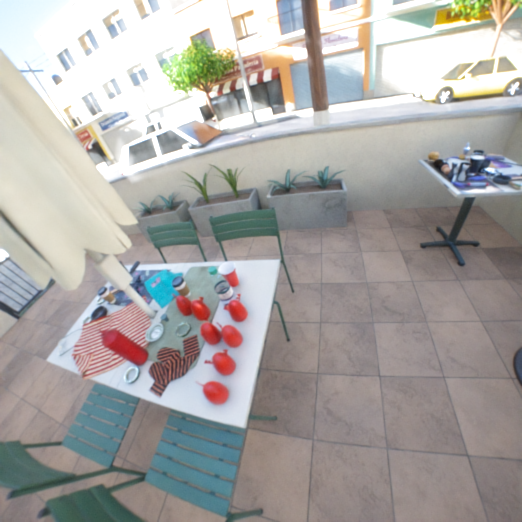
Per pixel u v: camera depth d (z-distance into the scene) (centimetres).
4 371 187.5
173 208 287.8
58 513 41.1
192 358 75.6
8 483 47.1
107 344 66.5
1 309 240.1
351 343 138.9
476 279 144.9
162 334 88.3
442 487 74.2
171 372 72.4
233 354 75.1
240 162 237.7
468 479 73.4
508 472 70.7
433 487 75.1
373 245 202.3
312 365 134.8
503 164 127.0
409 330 133.3
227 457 72.3
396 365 119.7
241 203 238.3
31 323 243.0
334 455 94.7
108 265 74.0
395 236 203.9
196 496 64.0
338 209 219.4
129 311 104.0
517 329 110.9
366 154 202.3
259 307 88.5
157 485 68.2
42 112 45.8
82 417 94.1
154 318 96.8
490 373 99.8
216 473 68.7
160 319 95.5
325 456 95.4
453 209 212.8
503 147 162.6
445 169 131.0
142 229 299.3
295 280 194.2
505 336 110.5
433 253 175.5
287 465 96.1
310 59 233.7
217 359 64.7
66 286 54.2
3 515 94.7
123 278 80.6
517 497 64.7
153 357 80.3
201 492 64.8
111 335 68.1
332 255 206.0
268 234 141.9
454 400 96.7
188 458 74.1
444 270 159.4
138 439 118.8
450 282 149.9
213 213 255.5
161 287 112.3
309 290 182.1
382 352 128.2
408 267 172.1
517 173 115.2
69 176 48.3
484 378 99.2
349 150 203.6
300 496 85.1
